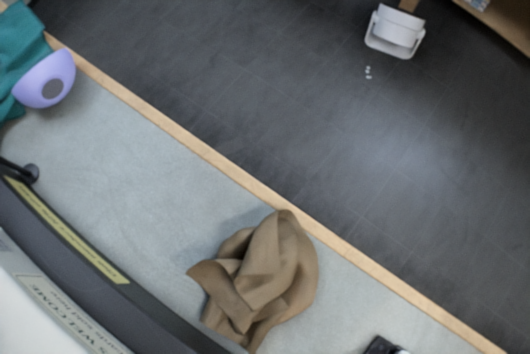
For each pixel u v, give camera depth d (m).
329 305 0.477
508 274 1.371
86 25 1.621
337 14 1.625
